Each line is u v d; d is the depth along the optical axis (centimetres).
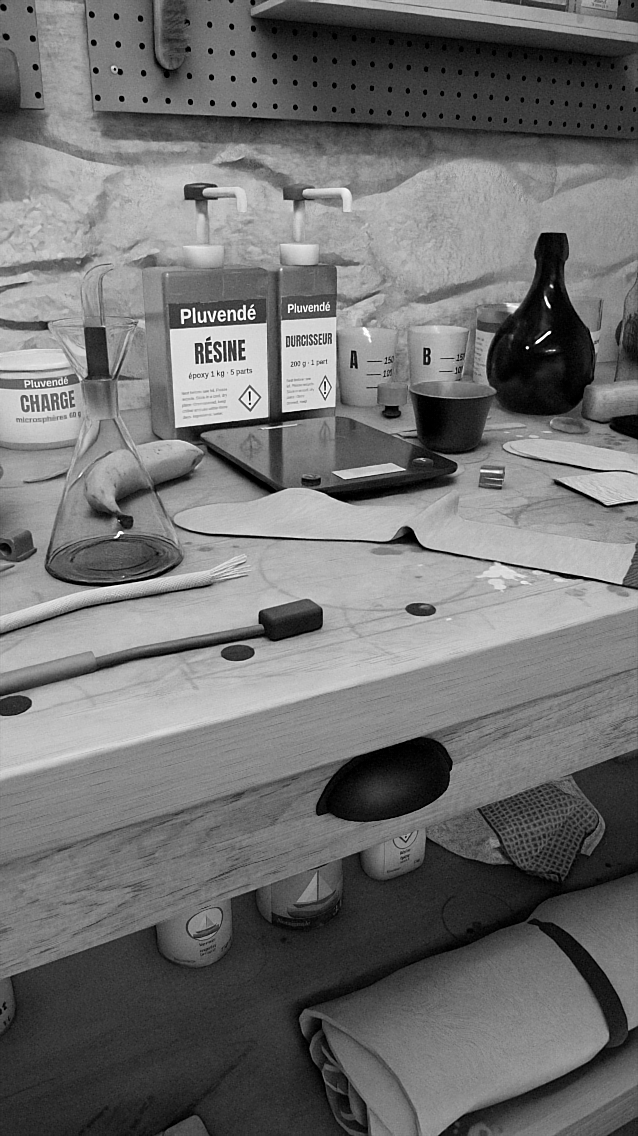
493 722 59.1
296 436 83.7
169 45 87.1
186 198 81.2
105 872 48.4
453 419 81.9
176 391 84.0
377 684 45.3
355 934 112.2
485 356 110.6
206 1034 98.3
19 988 103.9
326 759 45.5
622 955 95.7
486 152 113.5
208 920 104.8
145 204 96.1
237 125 97.6
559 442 87.0
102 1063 94.7
